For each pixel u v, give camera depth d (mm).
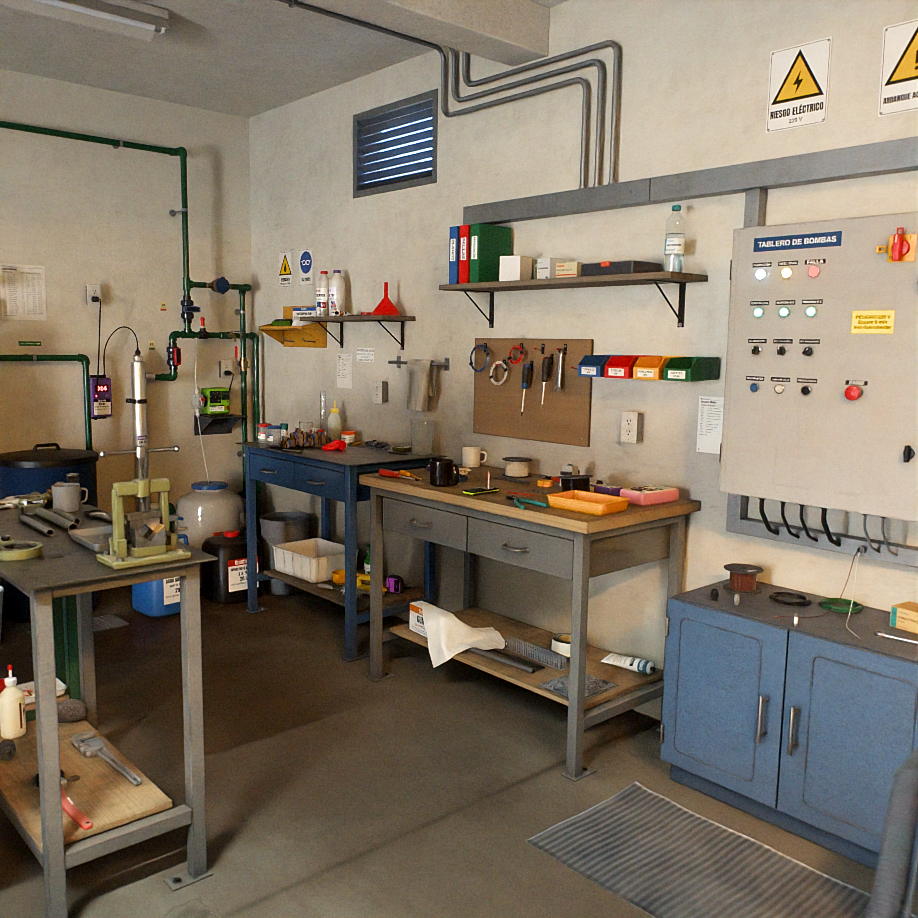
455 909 2181
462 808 2654
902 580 2593
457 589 4110
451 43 3313
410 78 4074
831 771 2383
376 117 4315
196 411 5054
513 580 3824
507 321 3727
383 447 4308
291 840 2471
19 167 4407
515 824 2571
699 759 2698
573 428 3476
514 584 3821
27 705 2831
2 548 2139
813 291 2446
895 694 2238
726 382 2670
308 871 2328
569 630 3601
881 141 2540
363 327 4502
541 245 3550
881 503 2352
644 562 3022
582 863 2373
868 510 2380
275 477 4227
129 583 2078
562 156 3432
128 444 4931
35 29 3749
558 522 2763
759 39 2792
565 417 3503
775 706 2492
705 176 2883
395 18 3066
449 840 2483
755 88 2815
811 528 2790
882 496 2349
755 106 2820
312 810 2630
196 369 5151
